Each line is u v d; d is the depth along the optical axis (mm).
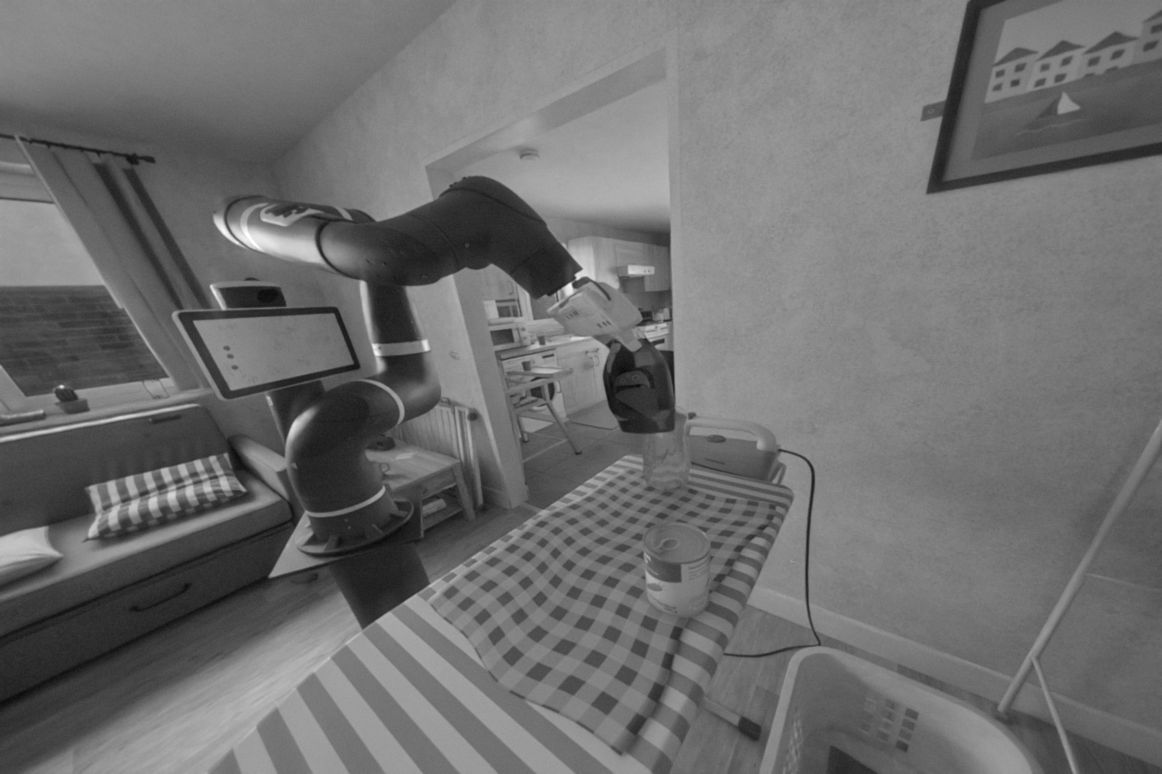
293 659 1205
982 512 811
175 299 1801
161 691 1130
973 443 773
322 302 2323
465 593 489
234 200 522
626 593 470
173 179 1778
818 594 1128
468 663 393
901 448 851
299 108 1507
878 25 627
